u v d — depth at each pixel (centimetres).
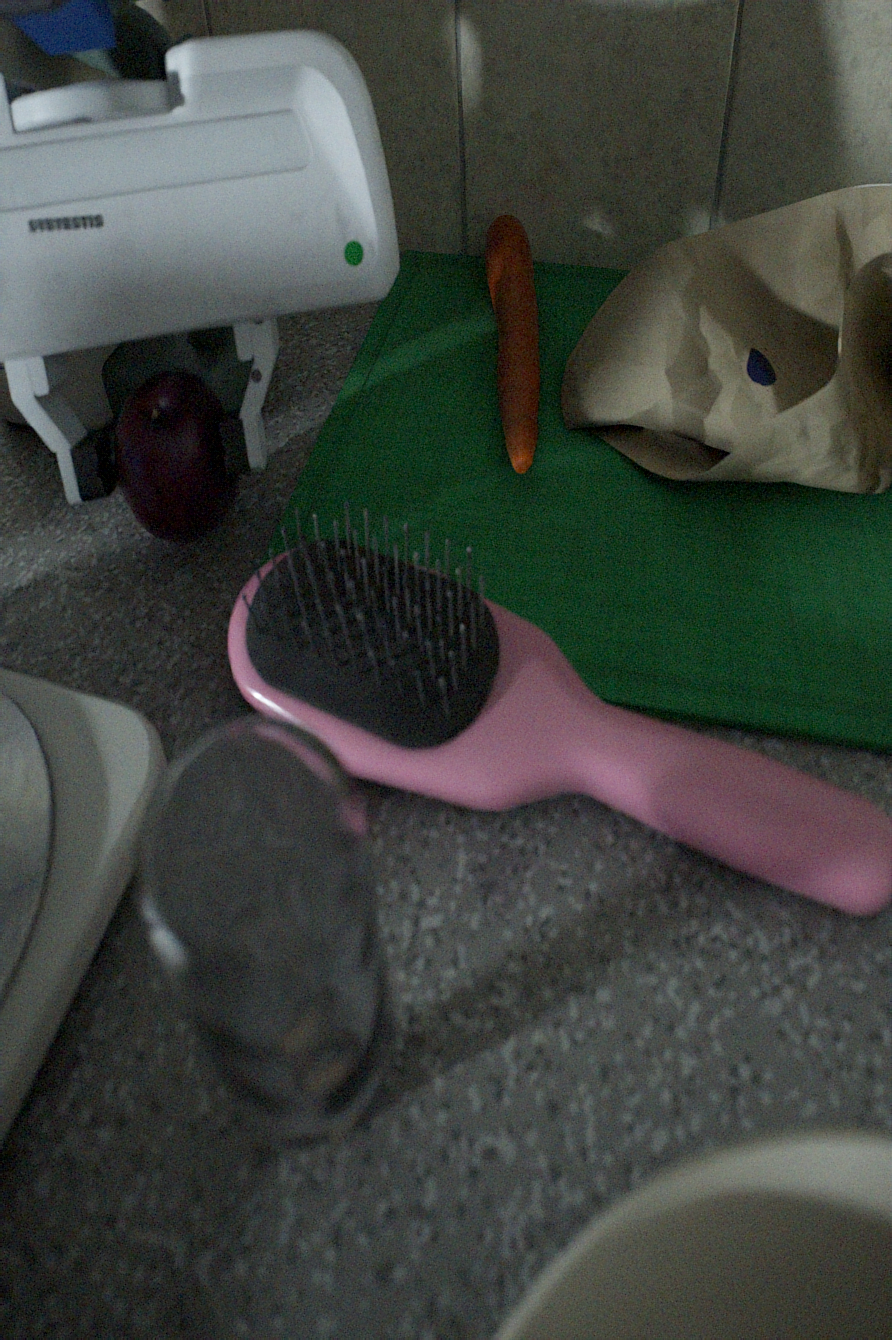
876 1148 12.5
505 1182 17.8
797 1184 12.7
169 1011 20.3
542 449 34.9
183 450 28.3
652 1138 18.3
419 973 20.9
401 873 22.8
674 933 21.5
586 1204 17.5
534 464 34.2
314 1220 17.4
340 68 25.1
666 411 33.0
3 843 21.2
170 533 29.9
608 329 34.6
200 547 31.7
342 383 39.3
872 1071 19.1
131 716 24.3
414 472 34.0
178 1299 16.4
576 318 42.2
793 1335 13.8
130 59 29.5
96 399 35.9
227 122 25.6
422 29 41.0
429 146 44.2
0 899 20.1
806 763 24.9
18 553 31.6
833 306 35.1
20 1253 16.9
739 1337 13.7
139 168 25.4
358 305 44.3
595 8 38.9
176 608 29.6
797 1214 13.0
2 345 25.7
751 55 38.7
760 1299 13.7
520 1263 16.8
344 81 25.2
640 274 33.6
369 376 38.9
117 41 29.3
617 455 34.6
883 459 30.9
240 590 30.2
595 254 45.7
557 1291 11.4
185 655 28.1
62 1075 19.3
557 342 40.7
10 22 29.1
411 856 23.1
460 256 47.1
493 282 40.9
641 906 22.0
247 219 26.3
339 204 26.7
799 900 22.0
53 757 23.3
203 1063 19.5
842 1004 20.2
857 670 26.8
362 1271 16.8
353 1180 17.9
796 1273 13.5
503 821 23.8
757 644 27.6
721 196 42.6
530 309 38.8
